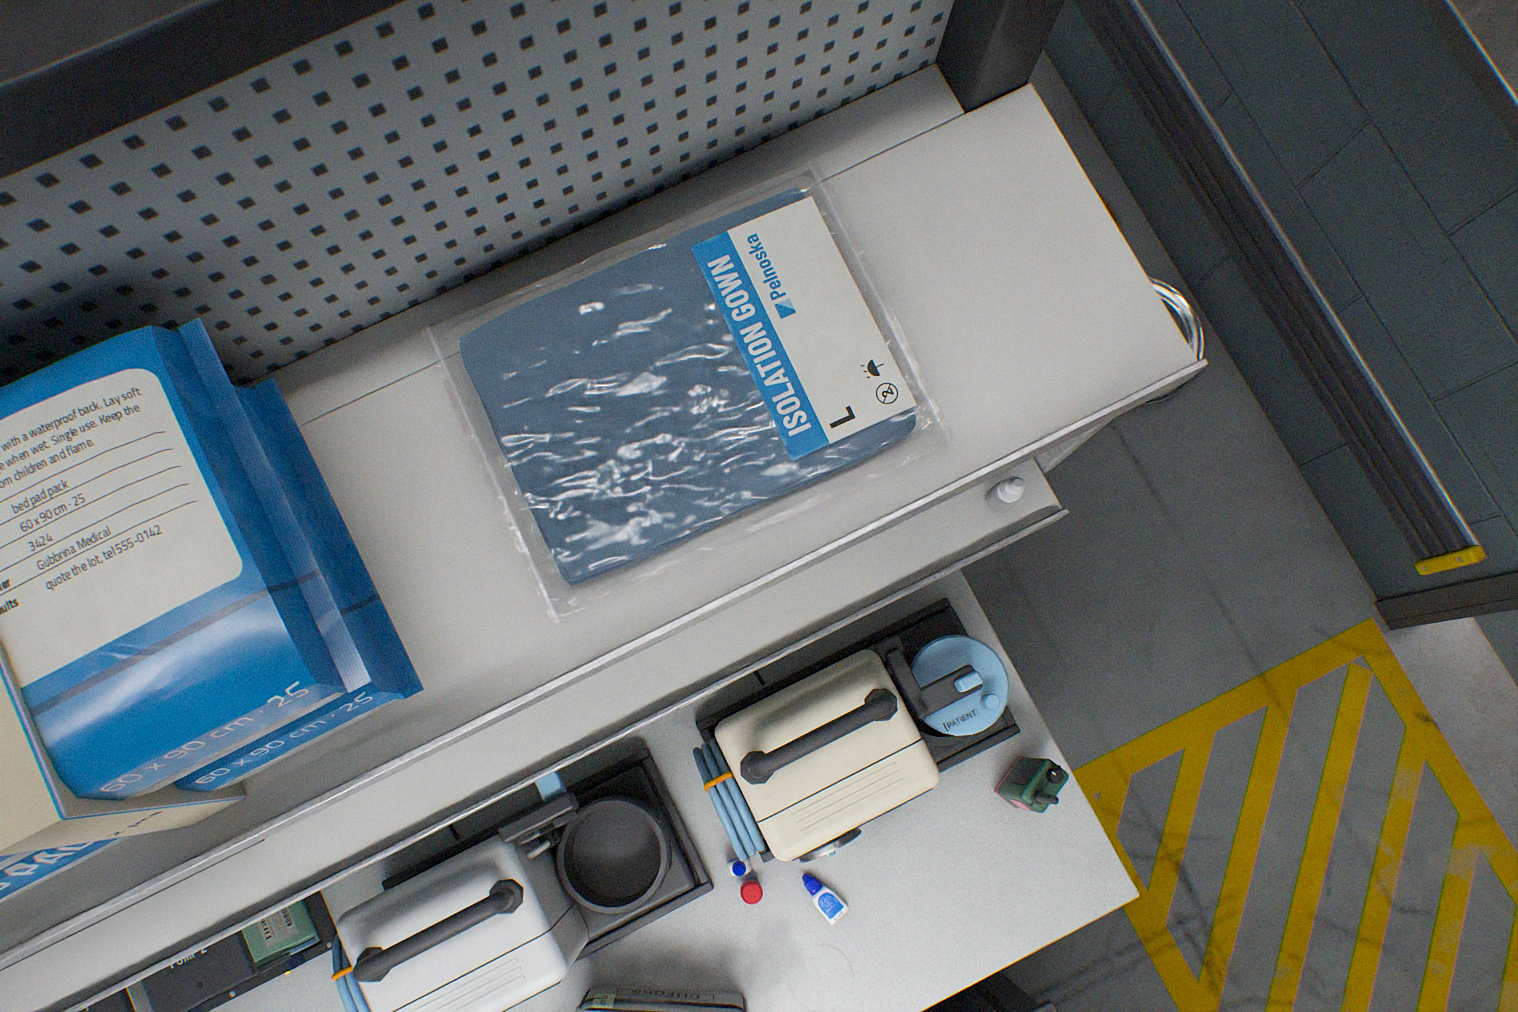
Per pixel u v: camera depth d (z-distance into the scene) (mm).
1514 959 2183
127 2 390
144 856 643
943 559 994
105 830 534
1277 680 2275
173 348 535
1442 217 1707
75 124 412
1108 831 2227
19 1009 934
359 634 599
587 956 1331
